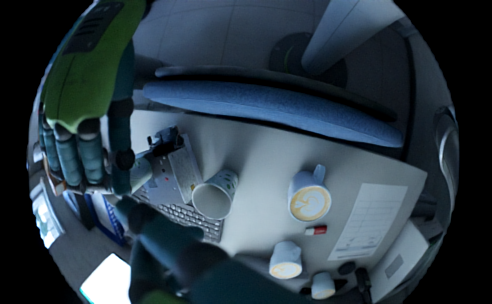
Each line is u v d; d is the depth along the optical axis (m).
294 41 0.816
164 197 0.325
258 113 0.201
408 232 0.306
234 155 0.370
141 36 0.998
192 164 0.373
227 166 0.381
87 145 0.059
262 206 0.394
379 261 0.403
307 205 0.278
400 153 0.885
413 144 0.732
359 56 0.774
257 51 0.923
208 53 0.979
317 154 0.333
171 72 0.206
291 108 0.174
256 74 0.188
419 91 0.587
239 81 0.213
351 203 0.348
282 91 0.174
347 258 0.400
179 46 0.991
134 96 1.181
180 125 0.374
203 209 0.309
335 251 0.398
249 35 0.894
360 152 0.310
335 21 0.255
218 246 0.050
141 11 0.055
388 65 0.717
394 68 0.704
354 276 0.425
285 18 0.803
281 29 0.840
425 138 0.580
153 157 0.300
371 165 0.311
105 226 0.603
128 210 0.061
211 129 0.362
